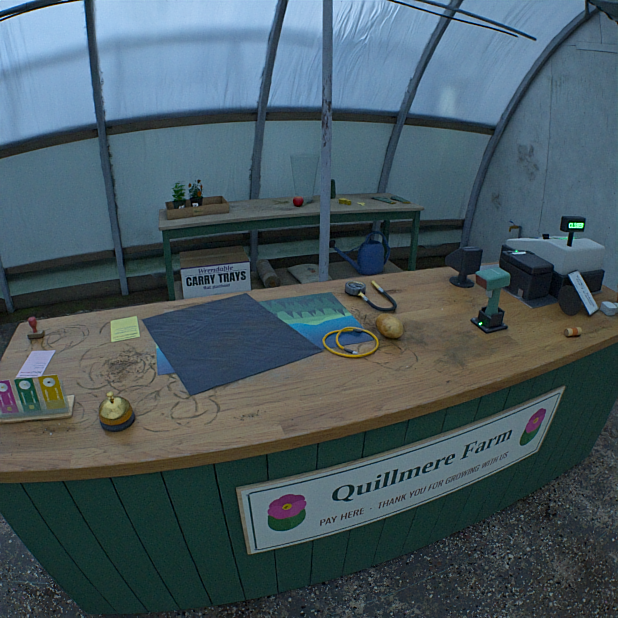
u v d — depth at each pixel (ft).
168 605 3.595
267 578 3.791
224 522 3.153
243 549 3.410
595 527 4.452
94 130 8.561
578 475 5.499
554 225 10.590
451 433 3.513
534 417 3.998
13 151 7.962
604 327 4.054
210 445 2.644
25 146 8.035
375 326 4.114
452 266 5.078
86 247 10.784
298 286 4.957
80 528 2.734
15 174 8.505
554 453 4.817
